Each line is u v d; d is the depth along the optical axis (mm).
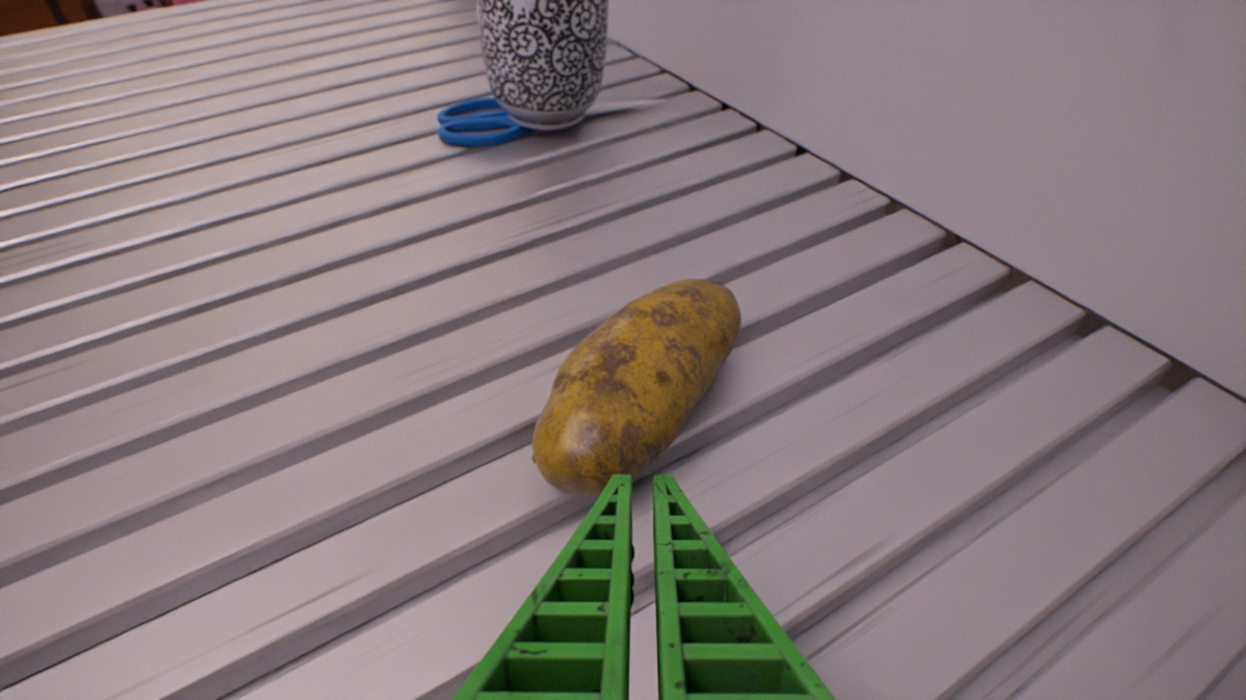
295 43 526
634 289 291
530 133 406
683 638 92
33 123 428
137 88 465
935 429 233
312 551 202
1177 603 185
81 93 461
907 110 313
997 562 195
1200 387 243
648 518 208
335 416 241
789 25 355
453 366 259
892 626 182
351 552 202
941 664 175
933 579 192
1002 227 294
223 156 389
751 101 403
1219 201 222
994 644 178
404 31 537
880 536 202
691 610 92
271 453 231
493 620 186
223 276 304
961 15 274
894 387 246
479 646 181
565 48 349
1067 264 275
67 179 373
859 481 217
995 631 181
